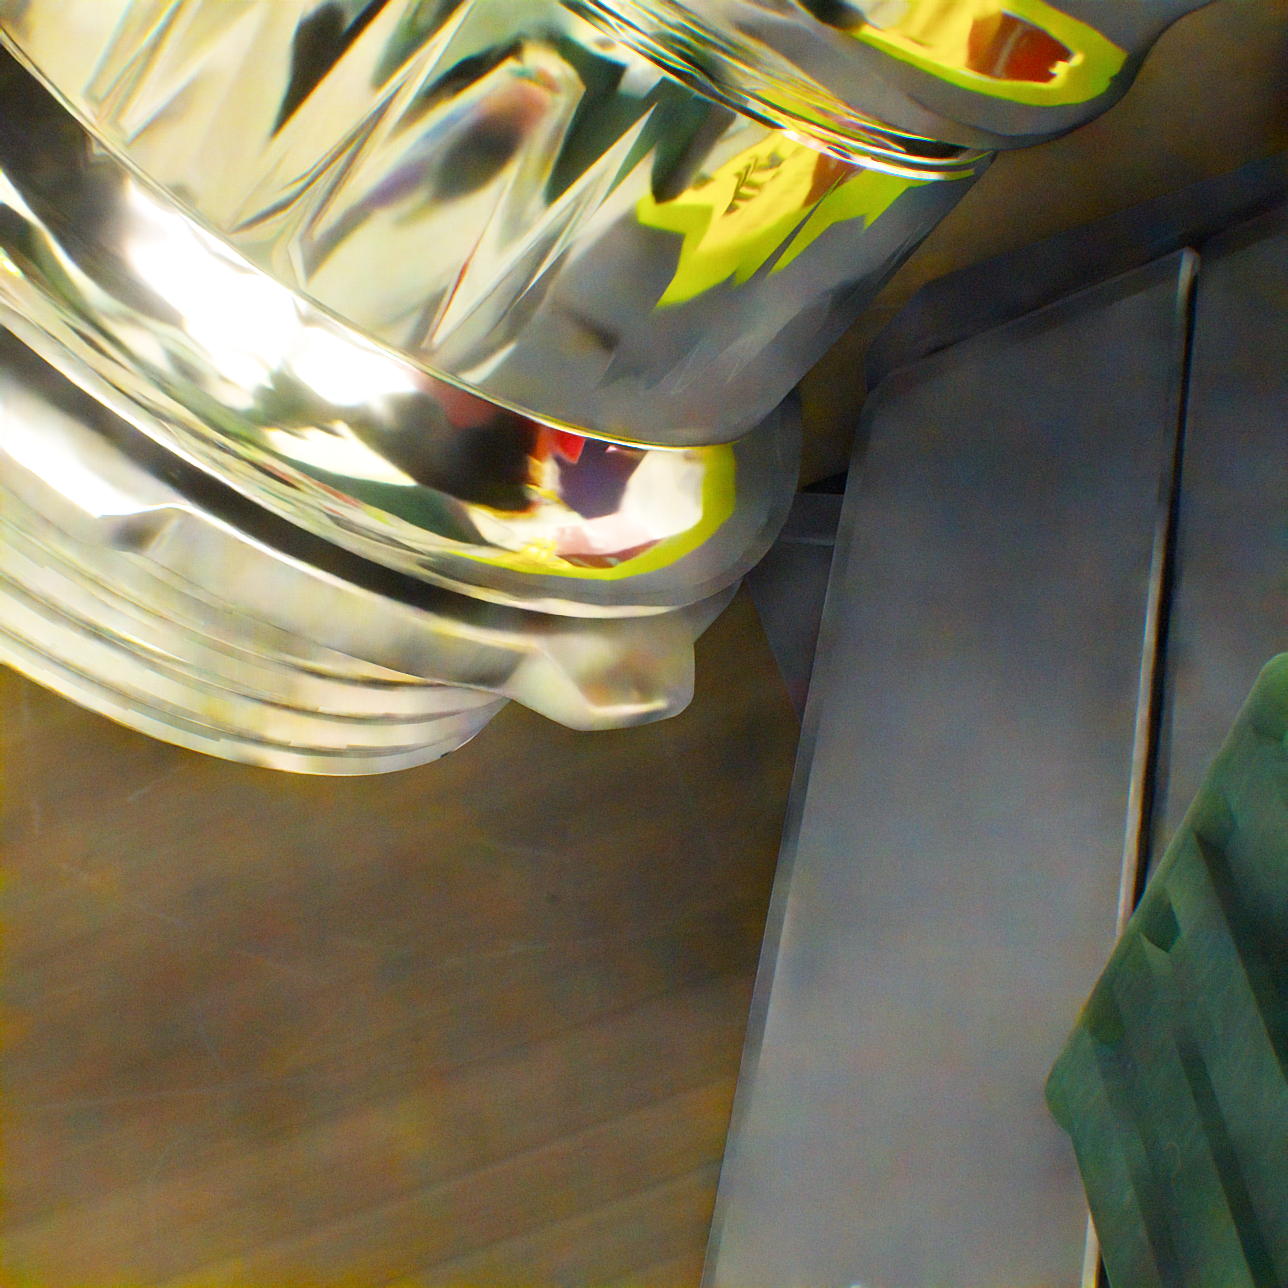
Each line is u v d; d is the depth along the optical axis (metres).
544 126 0.110
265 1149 0.238
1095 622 0.166
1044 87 0.114
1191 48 0.180
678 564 0.126
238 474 0.113
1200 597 0.165
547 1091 0.241
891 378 0.183
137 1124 0.232
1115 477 0.172
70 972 0.218
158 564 0.115
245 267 0.113
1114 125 0.183
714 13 0.106
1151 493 0.171
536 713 0.209
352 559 0.118
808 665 0.207
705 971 0.234
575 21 0.107
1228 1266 0.090
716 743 0.215
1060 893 0.155
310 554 0.117
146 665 0.125
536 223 0.112
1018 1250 0.142
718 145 0.112
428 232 0.112
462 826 0.216
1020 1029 0.150
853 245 0.120
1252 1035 0.092
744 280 0.118
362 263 0.113
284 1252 0.249
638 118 0.110
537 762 0.212
